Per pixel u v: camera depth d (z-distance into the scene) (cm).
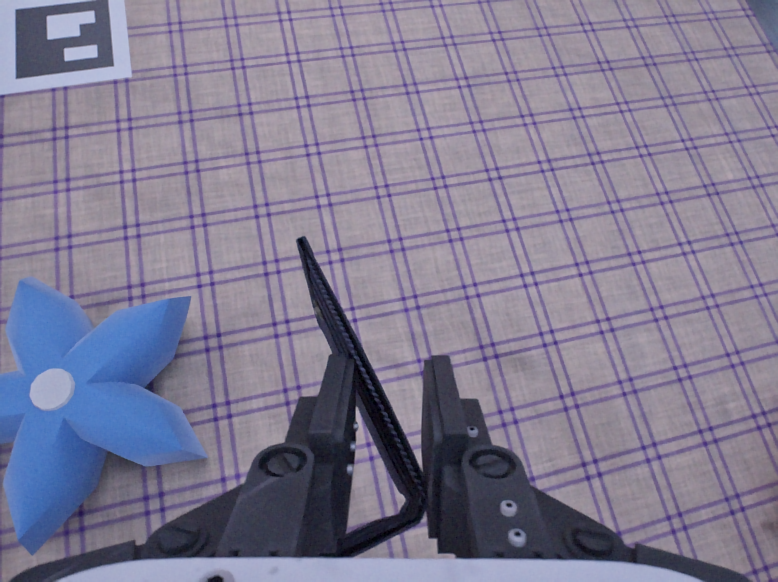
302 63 32.3
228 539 7.9
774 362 28.8
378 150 30.7
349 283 27.7
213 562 6.7
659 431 26.8
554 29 35.6
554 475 25.5
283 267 27.6
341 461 10.7
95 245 26.9
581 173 31.7
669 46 36.3
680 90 35.0
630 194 31.6
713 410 27.5
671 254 30.5
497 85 33.4
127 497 23.1
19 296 21.8
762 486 26.4
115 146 28.9
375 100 31.9
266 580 6.4
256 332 26.3
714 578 8.2
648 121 33.7
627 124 33.5
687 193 32.1
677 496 25.7
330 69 32.4
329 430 10.4
